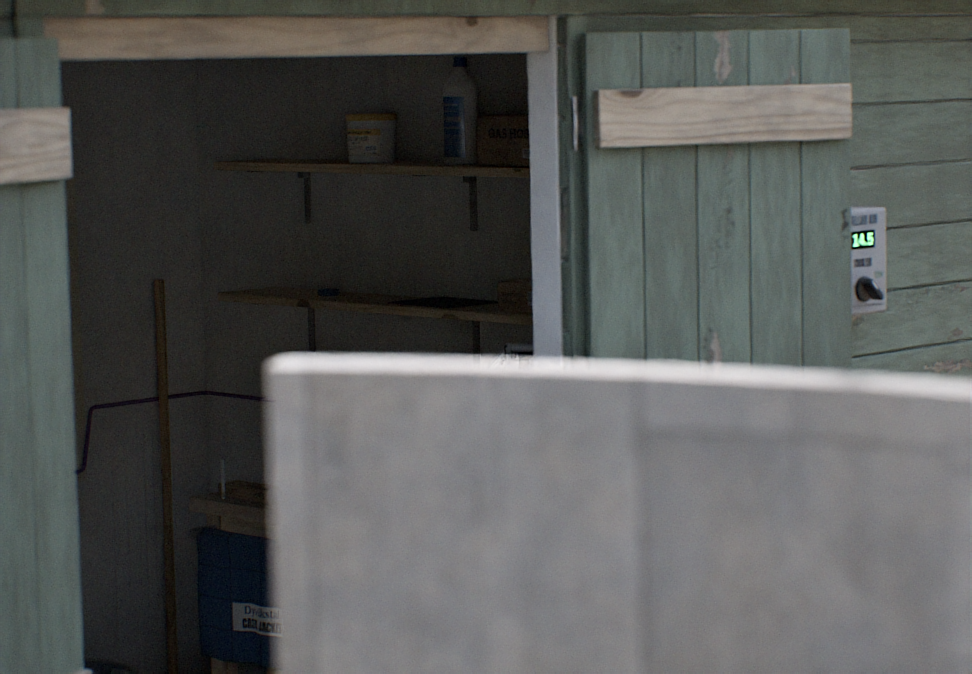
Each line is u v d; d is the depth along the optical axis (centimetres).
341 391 156.9
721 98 417.9
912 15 478.1
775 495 146.7
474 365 156.1
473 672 156.5
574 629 153.7
